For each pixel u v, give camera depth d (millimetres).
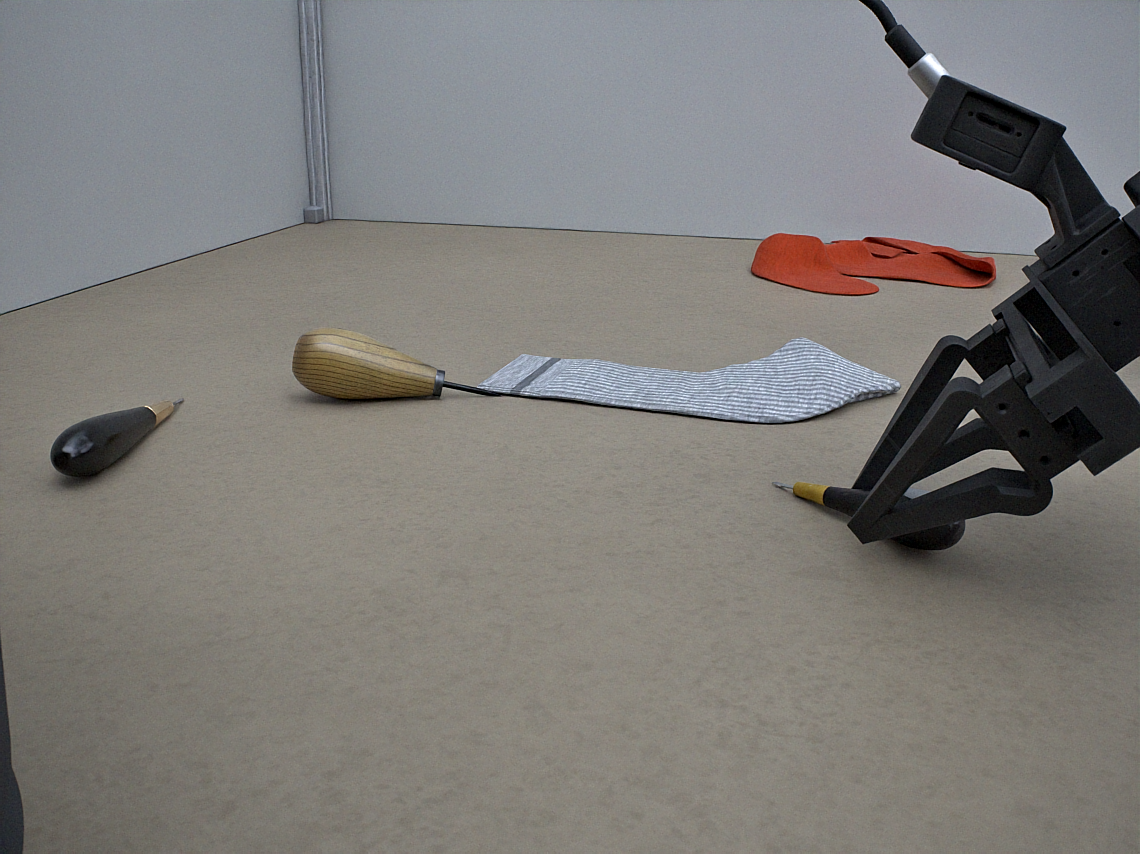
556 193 1200
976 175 1080
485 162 1210
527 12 1144
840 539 432
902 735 305
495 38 1162
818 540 431
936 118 363
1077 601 383
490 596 384
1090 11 1004
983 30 1035
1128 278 366
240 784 282
